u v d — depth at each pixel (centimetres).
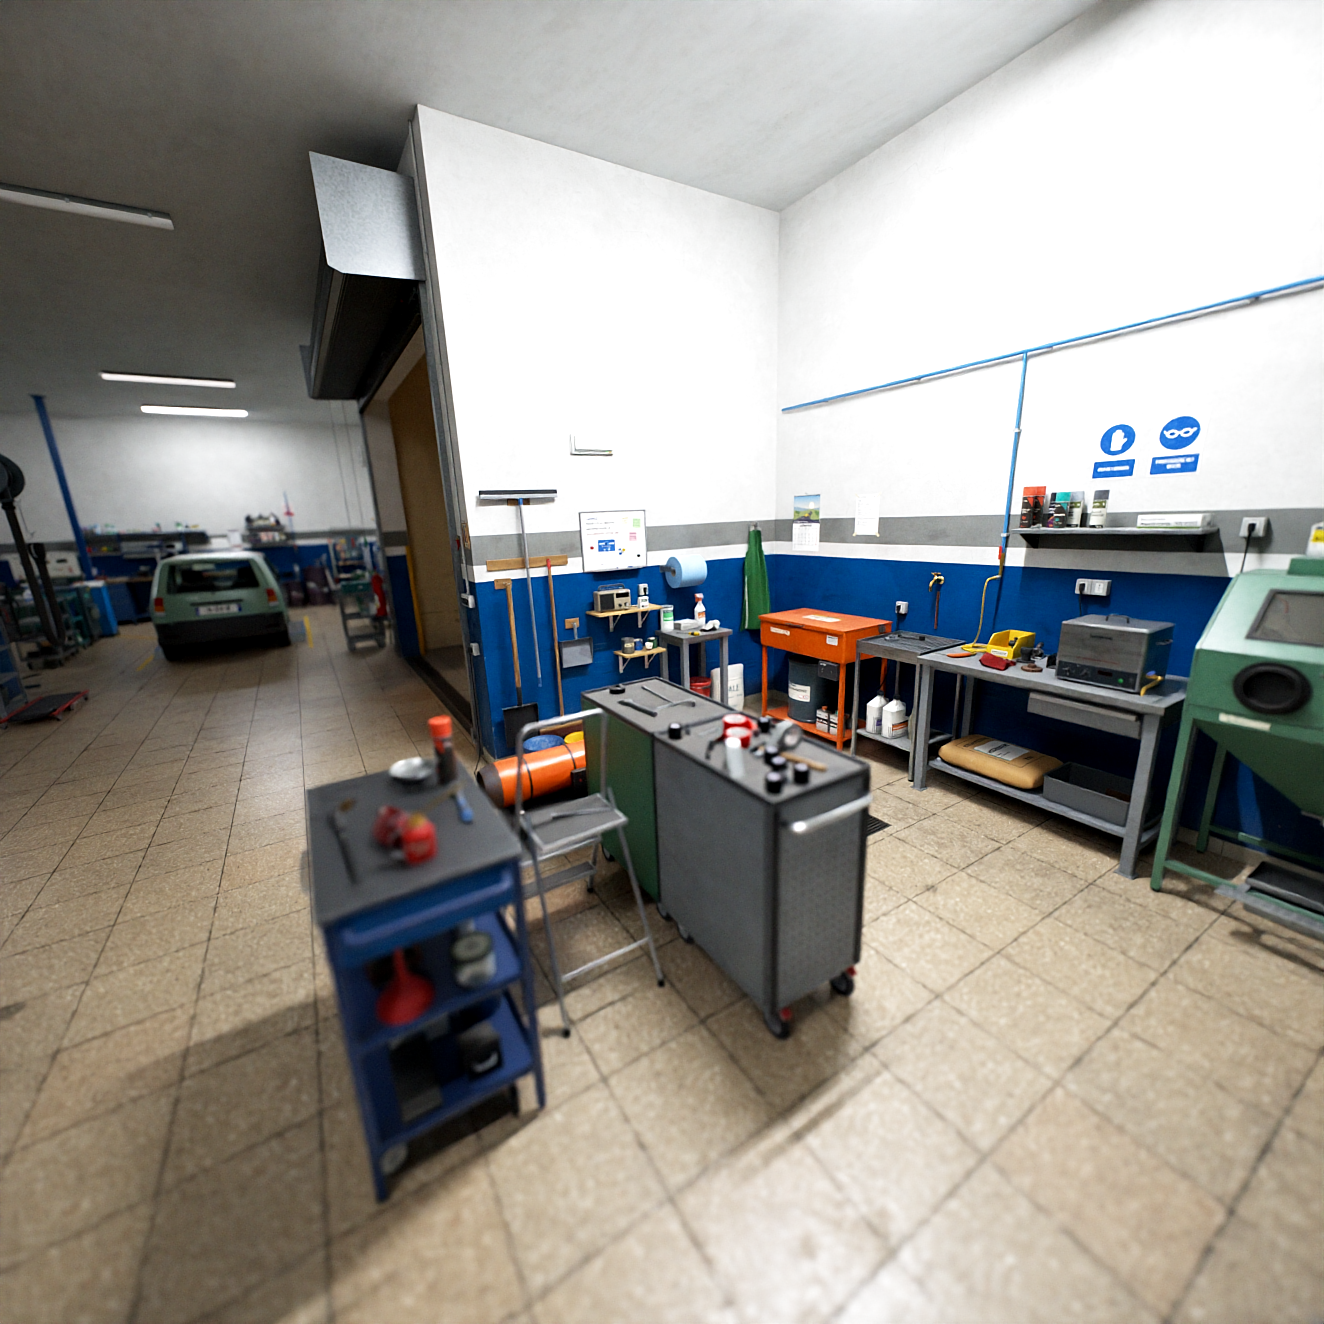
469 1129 177.7
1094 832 319.0
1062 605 338.3
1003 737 380.4
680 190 419.1
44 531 1141.1
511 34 285.3
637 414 434.8
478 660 424.4
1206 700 242.9
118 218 421.5
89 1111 189.4
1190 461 281.4
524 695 430.6
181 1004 229.7
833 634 413.7
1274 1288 136.8
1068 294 312.0
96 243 474.7
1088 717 285.5
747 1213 153.8
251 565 848.1
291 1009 224.6
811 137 373.5
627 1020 212.9
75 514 1028.0
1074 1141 168.0
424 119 332.1
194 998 232.3
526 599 417.2
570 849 245.3
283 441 1308.7
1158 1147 165.9
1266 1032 199.4
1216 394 270.4
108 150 361.2
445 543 830.1
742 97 334.7
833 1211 153.6
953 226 355.7
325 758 464.2
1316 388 245.1
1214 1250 143.6
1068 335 314.9
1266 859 281.1
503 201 360.8
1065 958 233.5
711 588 502.3
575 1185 161.8
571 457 414.5
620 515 442.3
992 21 291.0
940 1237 147.5
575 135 361.4
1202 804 299.2
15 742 532.0
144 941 265.9
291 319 660.3
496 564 399.9
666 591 478.6
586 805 234.8
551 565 421.0
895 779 388.5
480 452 381.6
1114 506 309.7
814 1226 150.6
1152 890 271.2
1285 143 242.2
